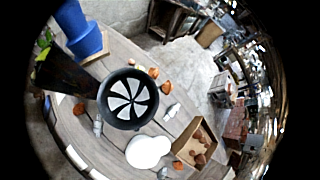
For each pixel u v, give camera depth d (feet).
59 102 0.386
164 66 3.868
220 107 4.064
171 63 4.021
